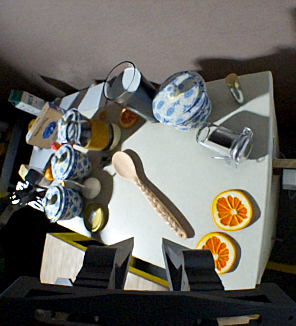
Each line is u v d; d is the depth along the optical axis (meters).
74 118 0.570
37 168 0.927
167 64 0.750
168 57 0.709
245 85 0.380
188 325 0.076
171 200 0.420
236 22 0.507
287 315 0.076
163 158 0.457
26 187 0.646
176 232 0.382
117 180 0.529
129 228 0.468
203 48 0.634
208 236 0.351
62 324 0.076
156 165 0.464
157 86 0.916
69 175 0.544
